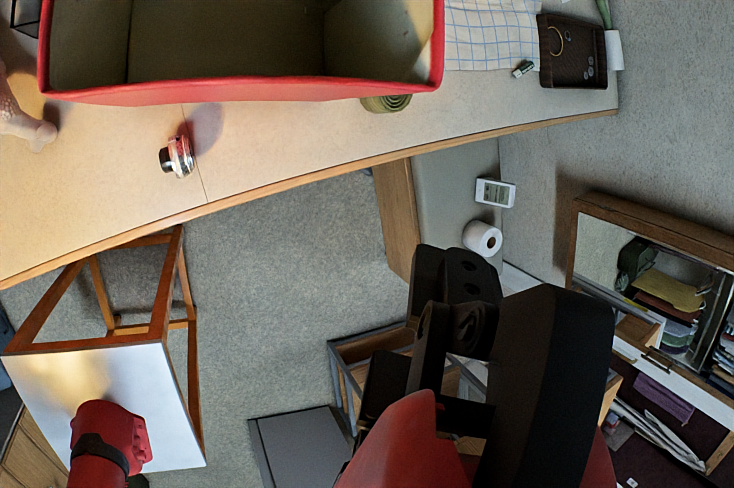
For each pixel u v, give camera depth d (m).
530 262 1.356
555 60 0.628
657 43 0.590
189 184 0.462
